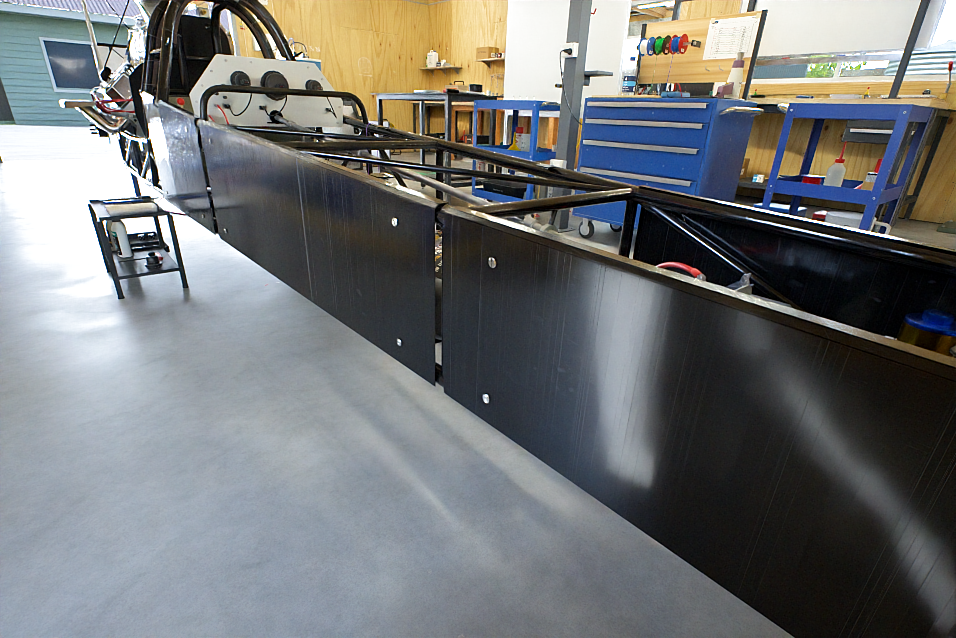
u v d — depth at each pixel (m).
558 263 0.577
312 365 1.558
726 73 2.750
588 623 0.797
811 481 0.426
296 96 1.861
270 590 0.832
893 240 0.708
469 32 8.097
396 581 0.856
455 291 0.740
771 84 4.982
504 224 0.639
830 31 2.472
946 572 0.370
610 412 0.574
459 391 0.800
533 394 0.667
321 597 0.823
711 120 2.454
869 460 0.389
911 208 4.315
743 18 2.623
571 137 3.240
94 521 0.955
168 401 1.344
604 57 3.603
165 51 1.866
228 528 0.950
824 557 0.434
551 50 3.958
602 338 0.556
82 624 0.767
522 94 4.307
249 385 1.435
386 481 1.085
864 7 2.353
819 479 0.421
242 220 1.430
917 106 1.962
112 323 1.797
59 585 0.827
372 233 0.883
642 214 1.051
